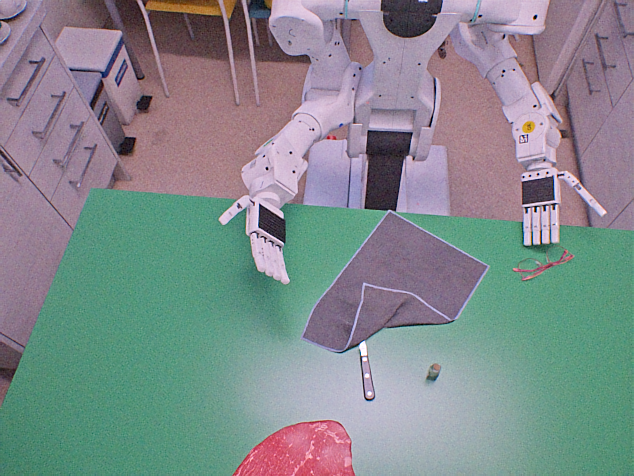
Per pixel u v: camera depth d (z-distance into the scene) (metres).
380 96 1.172
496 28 0.993
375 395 1.001
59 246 1.797
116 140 2.343
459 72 2.612
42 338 1.076
